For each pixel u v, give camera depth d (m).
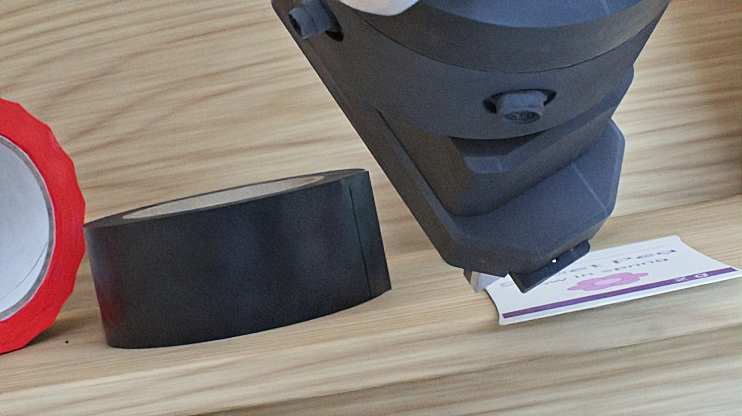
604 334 0.532
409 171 0.427
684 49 0.766
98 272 0.629
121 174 0.816
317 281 0.608
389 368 0.545
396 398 0.807
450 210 0.421
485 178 0.392
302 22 0.347
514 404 0.798
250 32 0.798
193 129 0.808
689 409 0.785
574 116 0.373
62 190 0.701
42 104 0.819
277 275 0.601
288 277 0.603
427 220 0.436
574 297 0.530
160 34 0.805
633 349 0.786
